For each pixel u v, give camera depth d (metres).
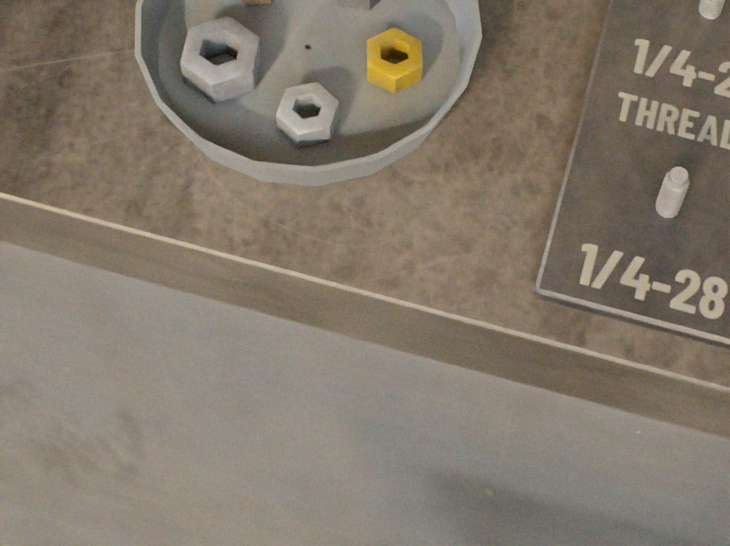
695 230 0.390
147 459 0.634
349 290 0.390
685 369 0.380
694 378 0.379
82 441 0.639
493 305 0.387
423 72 0.416
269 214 0.398
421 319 0.392
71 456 0.664
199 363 0.519
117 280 0.477
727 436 0.402
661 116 0.405
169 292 0.474
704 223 0.391
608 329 0.385
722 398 0.383
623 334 0.384
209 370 0.522
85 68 0.417
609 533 0.553
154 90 0.398
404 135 0.407
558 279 0.384
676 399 0.391
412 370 0.473
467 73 0.401
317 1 0.425
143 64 0.401
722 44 0.415
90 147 0.406
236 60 0.404
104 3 0.427
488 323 0.385
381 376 0.484
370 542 0.646
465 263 0.392
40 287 0.501
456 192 0.401
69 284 0.491
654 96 0.407
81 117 0.410
